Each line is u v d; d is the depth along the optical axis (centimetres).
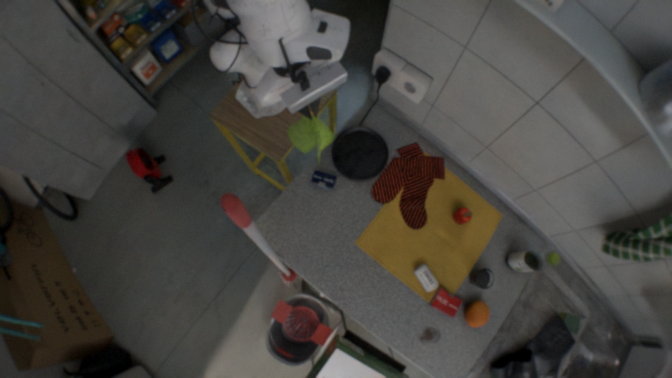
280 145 100.3
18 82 72.2
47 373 86.9
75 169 143.2
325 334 130.0
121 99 147.5
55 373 93.0
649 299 54.5
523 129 59.0
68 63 96.9
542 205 74.0
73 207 163.2
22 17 51.6
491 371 72.2
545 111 50.0
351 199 86.0
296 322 142.3
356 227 84.1
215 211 170.8
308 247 82.6
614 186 46.9
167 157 178.9
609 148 42.1
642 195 40.6
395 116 92.7
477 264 81.9
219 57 66.6
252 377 148.4
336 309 158.9
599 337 75.4
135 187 173.8
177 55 182.8
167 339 151.6
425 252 82.5
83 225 166.6
